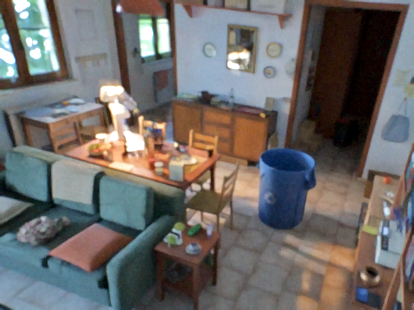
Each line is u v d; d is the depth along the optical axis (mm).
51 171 3109
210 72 5249
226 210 4134
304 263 3416
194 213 3658
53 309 2782
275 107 5077
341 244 3730
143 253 2591
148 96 6981
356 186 4934
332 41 5843
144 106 6934
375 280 2157
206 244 2719
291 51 4667
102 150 3549
